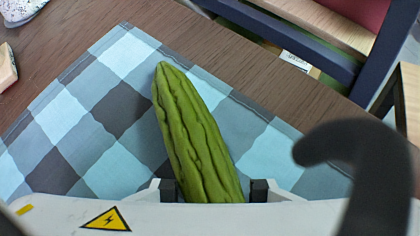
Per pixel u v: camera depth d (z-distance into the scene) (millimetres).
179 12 296
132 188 209
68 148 229
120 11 306
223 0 432
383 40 276
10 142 236
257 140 220
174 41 276
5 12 302
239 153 217
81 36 293
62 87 261
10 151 232
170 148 188
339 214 118
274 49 915
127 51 274
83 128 237
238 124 228
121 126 235
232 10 428
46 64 280
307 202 132
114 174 216
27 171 221
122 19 299
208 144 182
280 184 203
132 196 154
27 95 262
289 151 214
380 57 295
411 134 346
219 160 177
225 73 253
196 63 261
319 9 389
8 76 257
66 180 215
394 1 234
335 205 126
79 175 217
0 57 260
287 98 237
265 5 409
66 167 221
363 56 349
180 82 215
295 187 201
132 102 245
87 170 219
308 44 379
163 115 200
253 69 253
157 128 232
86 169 219
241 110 233
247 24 429
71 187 212
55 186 213
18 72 280
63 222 110
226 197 165
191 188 171
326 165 206
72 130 237
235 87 246
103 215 118
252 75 250
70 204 125
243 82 247
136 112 240
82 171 218
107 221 114
